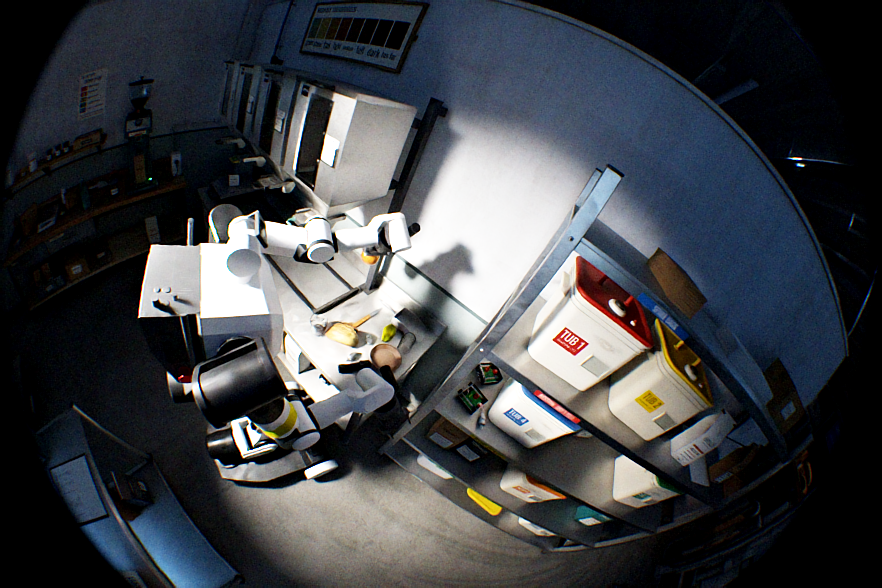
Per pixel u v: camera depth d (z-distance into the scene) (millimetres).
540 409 738
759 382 312
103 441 410
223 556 454
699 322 467
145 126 938
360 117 691
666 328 663
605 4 1477
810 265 275
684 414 468
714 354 351
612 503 672
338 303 1269
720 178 510
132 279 1287
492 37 753
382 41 960
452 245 1163
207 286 377
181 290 332
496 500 967
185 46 982
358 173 848
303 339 1031
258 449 881
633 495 621
